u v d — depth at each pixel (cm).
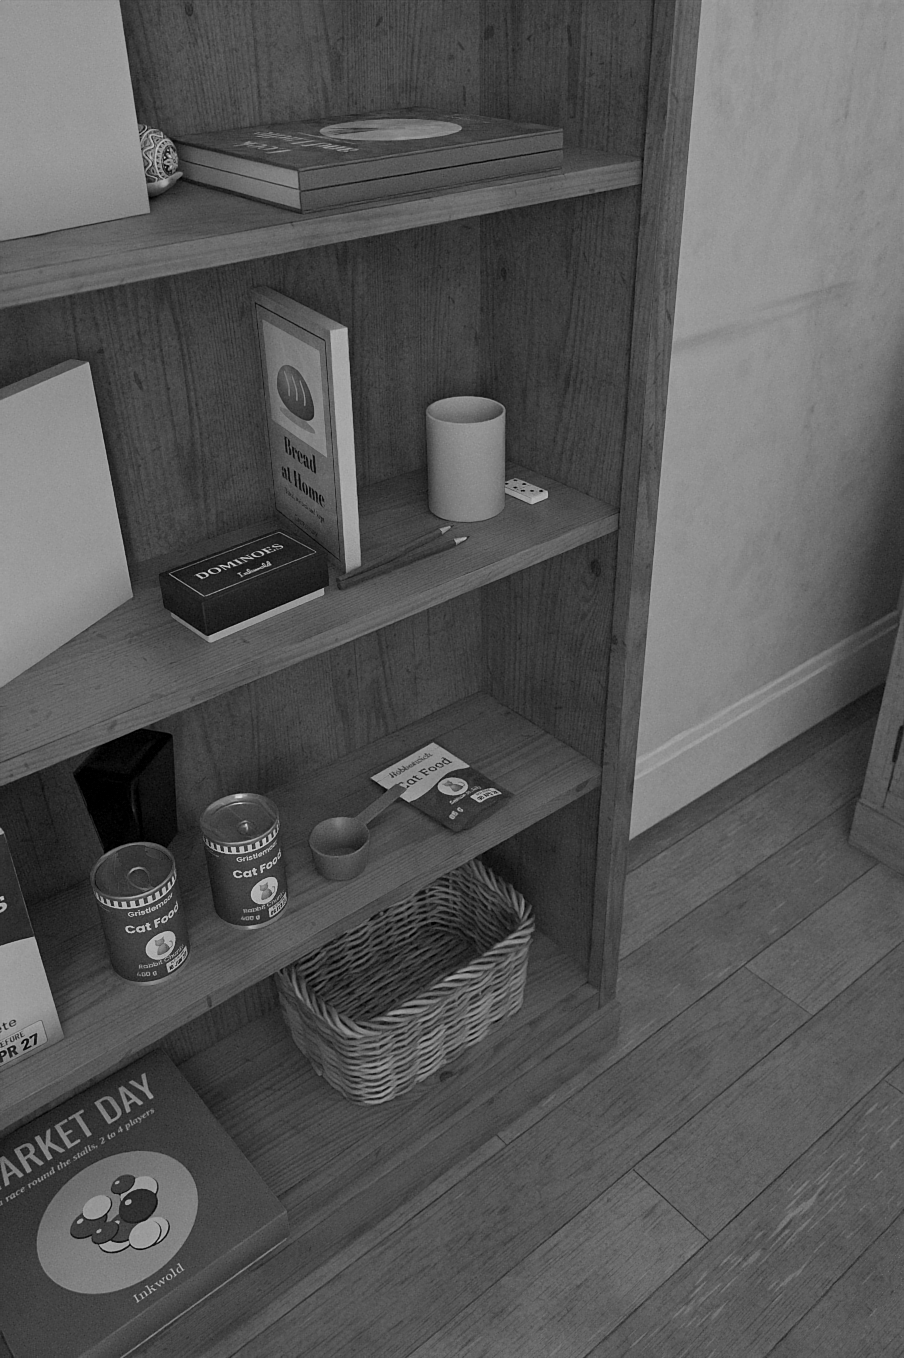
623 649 120.9
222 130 94.3
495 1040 142.2
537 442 121.8
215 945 110.9
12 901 92.2
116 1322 109.0
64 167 76.5
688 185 138.4
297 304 99.0
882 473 196.9
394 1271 129.9
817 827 191.9
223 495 110.6
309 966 143.9
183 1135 125.8
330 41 98.7
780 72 140.4
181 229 77.6
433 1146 135.2
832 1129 144.2
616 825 134.0
